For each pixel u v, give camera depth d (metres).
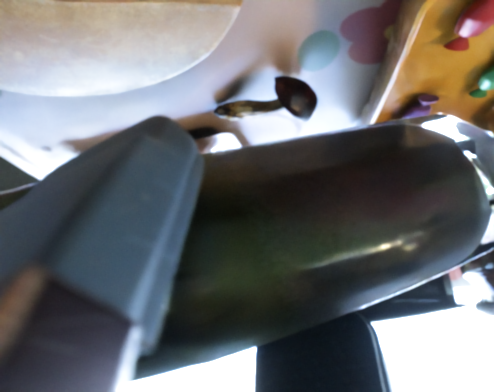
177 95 0.216
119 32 0.122
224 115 0.224
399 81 0.213
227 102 0.224
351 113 0.260
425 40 0.171
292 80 0.190
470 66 0.196
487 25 0.146
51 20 0.109
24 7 0.103
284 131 0.280
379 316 2.461
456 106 0.250
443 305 2.474
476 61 0.191
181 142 0.053
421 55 0.186
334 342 0.099
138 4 0.108
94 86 0.157
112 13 0.111
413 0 0.123
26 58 0.128
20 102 0.200
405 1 0.134
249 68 0.196
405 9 0.134
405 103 0.242
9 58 0.126
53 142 0.260
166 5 0.111
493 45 0.176
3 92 0.186
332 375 0.091
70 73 0.143
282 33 0.169
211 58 0.184
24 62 0.130
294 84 0.188
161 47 0.134
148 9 0.112
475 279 0.324
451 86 0.221
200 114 0.242
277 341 0.110
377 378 0.083
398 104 0.243
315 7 0.151
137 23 0.118
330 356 0.096
